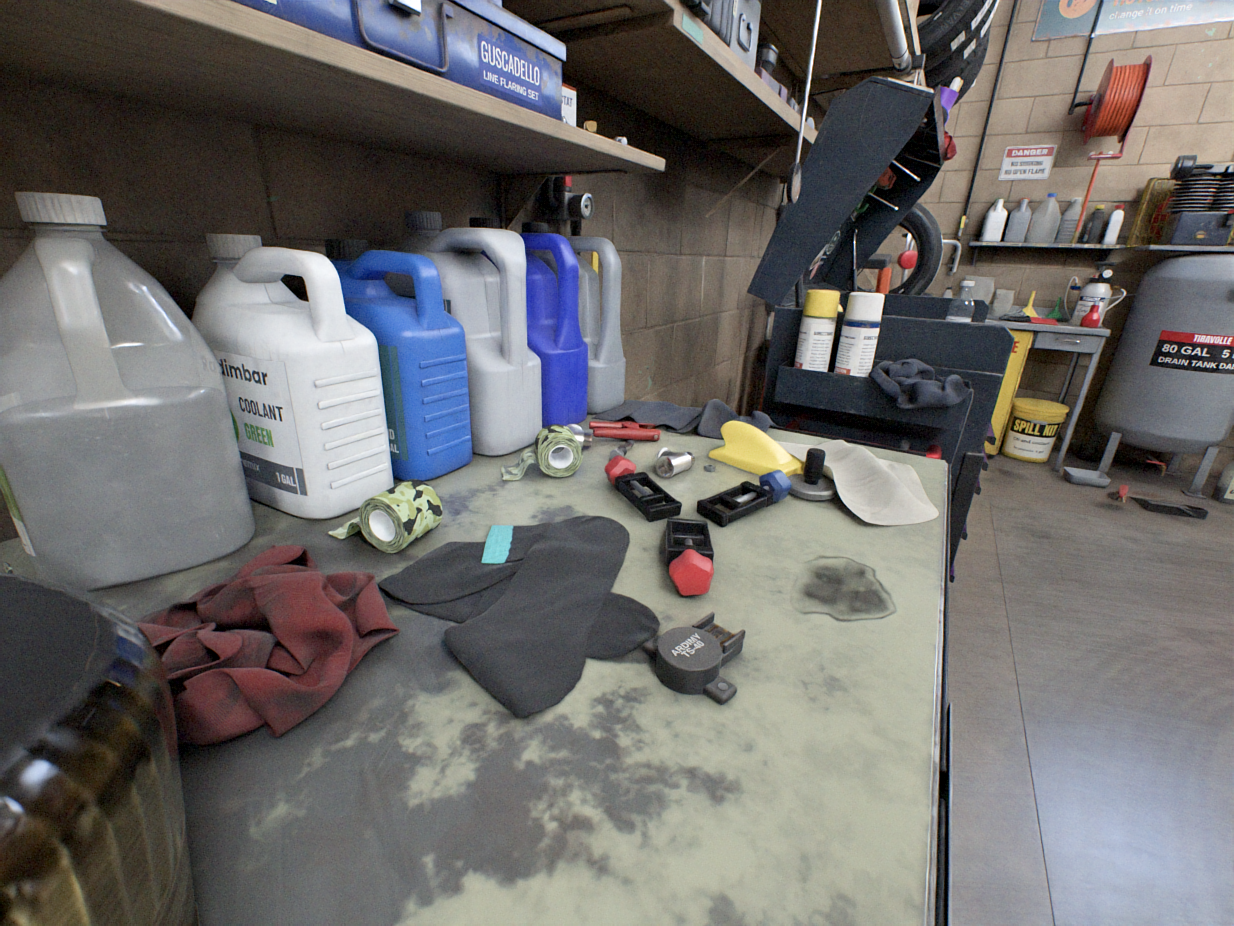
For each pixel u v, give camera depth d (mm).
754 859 261
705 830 274
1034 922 1084
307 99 497
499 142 666
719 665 362
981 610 2059
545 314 856
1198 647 1901
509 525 567
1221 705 1649
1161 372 3086
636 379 1585
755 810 285
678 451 798
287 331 504
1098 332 3178
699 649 368
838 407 1074
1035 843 1233
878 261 2140
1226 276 2839
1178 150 3194
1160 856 1216
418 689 354
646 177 1398
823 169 1092
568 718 336
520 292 705
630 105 1243
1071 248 3544
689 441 842
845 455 738
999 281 3790
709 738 326
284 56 382
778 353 1206
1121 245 3270
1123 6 3141
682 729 331
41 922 131
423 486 522
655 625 417
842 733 333
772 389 1236
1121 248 3274
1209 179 2929
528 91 590
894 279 4104
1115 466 3630
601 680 367
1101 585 2252
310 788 287
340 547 513
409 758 306
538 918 235
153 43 366
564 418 861
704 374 2061
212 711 290
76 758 146
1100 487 3258
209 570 471
